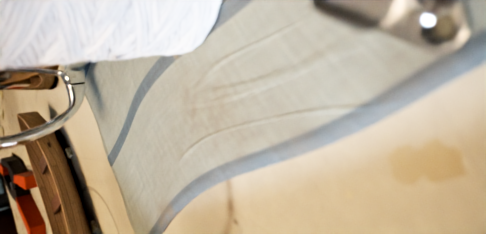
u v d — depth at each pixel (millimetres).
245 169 151
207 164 168
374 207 115
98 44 131
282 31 128
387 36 101
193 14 142
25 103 361
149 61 190
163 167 196
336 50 113
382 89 104
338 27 112
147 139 204
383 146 110
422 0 91
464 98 93
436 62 93
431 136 100
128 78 208
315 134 124
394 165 108
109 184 251
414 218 106
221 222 170
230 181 161
